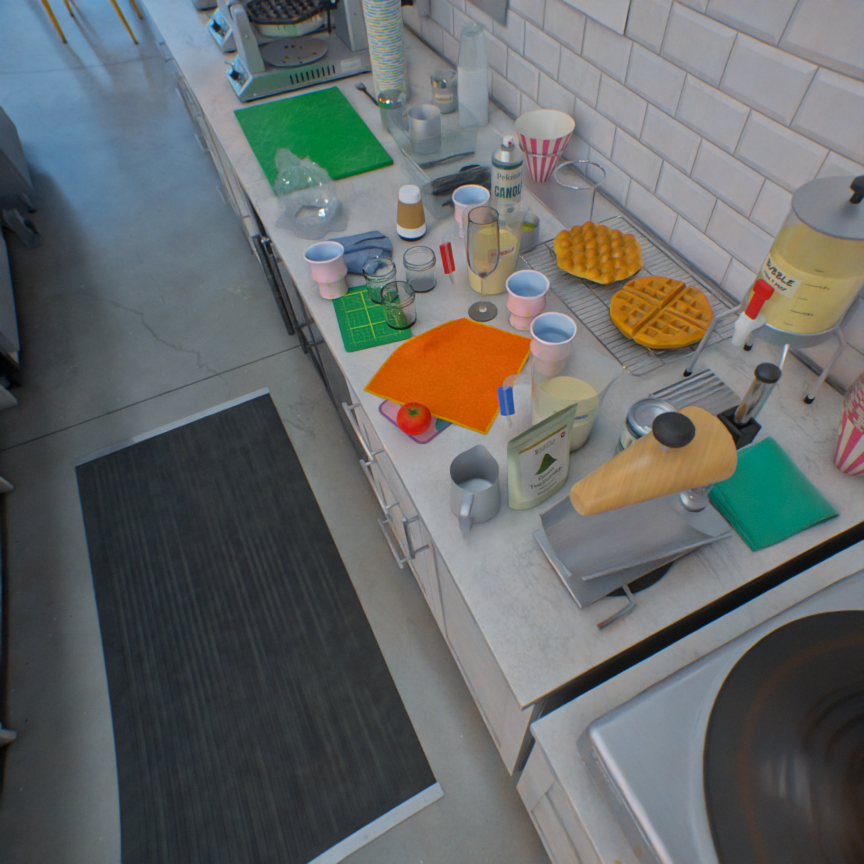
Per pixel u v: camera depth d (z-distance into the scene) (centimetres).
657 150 118.0
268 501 199.1
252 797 149.4
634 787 58.2
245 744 156.4
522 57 147.4
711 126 104.3
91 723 162.0
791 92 90.1
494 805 146.1
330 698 161.8
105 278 273.5
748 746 56.3
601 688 75.3
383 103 153.0
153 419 222.9
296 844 143.5
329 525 193.0
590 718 73.4
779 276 80.0
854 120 84.3
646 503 87.0
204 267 275.2
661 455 67.6
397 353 111.4
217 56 191.7
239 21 161.1
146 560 188.7
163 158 333.8
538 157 134.6
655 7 106.3
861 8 80.9
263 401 225.3
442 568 113.5
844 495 89.8
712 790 54.5
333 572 183.0
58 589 184.8
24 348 248.5
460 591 84.1
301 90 176.3
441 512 91.0
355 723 157.8
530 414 101.5
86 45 416.8
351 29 171.8
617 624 79.9
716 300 115.8
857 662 60.3
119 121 359.6
